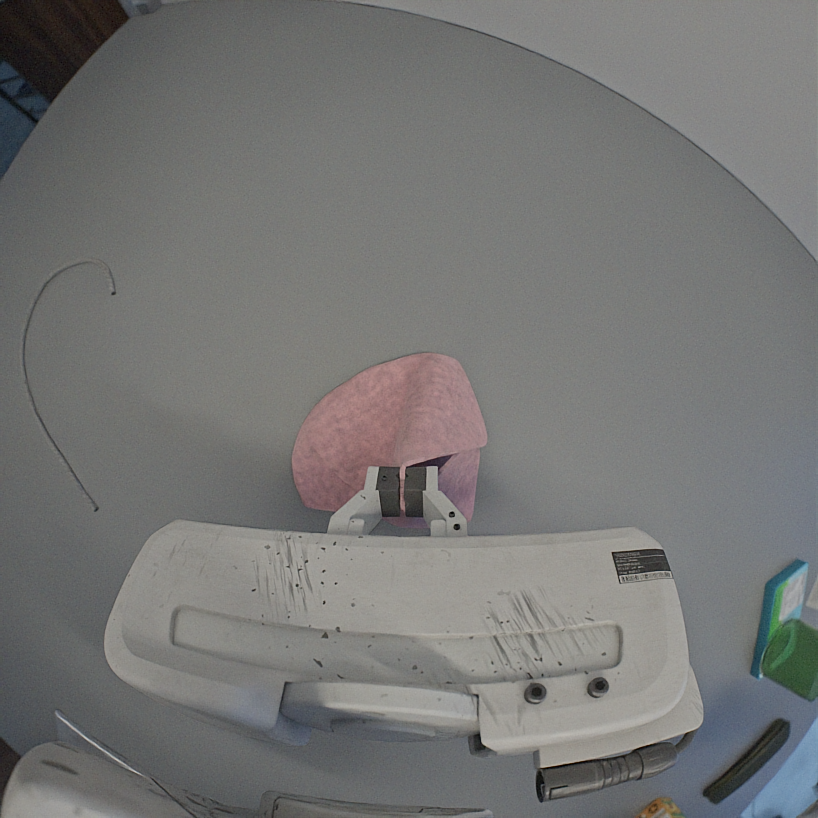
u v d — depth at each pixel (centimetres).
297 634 10.2
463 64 28.2
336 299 27.4
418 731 8.0
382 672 9.2
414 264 27.6
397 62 28.0
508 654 9.4
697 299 28.6
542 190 28.1
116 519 26.4
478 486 27.5
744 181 28.8
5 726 24.1
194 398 26.9
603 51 24.3
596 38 23.2
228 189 27.2
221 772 26.1
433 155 27.9
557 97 28.5
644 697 7.4
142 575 10.8
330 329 27.3
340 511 15.1
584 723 7.2
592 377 28.0
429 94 28.0
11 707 24.5
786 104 16.1
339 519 14.7
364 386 26.2
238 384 27.0
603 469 27.9
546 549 12.1
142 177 26.9
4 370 26.0
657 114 28.5
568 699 7.8
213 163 27.2
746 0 9.6
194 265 27.0
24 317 26.2
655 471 28.1
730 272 28.8
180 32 27.2
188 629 9.9
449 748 27.1
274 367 27.2
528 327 27.9
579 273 28.1
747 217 29.2
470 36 28.3
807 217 25.7
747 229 29.1
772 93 16.3
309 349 27.3
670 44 19.1
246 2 27.5
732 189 29.2
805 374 29.2
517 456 27.7
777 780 108.9
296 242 27.3
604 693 7.5
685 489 28.2
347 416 25.5
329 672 9.2
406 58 28.0
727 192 29.1
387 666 9.4
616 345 28.1
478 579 11.4
